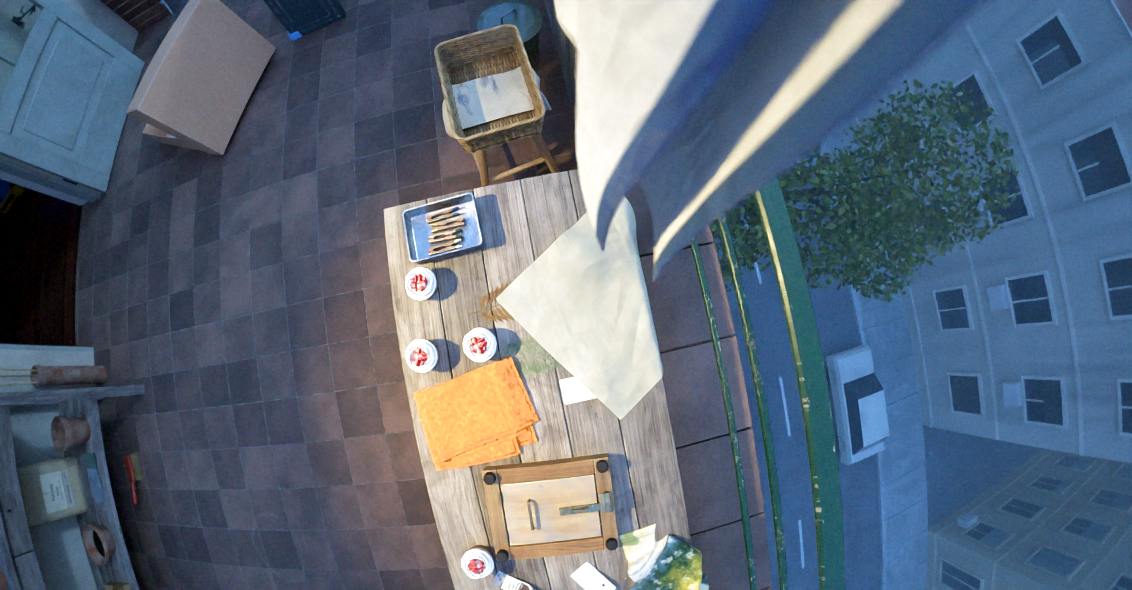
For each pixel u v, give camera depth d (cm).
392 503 141.2
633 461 75.4
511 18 139.8
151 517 133.4
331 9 163.6
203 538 133.9
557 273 78.8
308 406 145.8
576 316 79.1
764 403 63.8
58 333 144.8
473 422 74.4
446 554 71.7
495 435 74.2
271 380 146.7
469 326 78.6
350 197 158.5
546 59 169.2
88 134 138.6
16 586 50.1
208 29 127.5
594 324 79.0
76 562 97.0
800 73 6.7
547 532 70.4
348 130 163.1
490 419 74.6
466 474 74.4
